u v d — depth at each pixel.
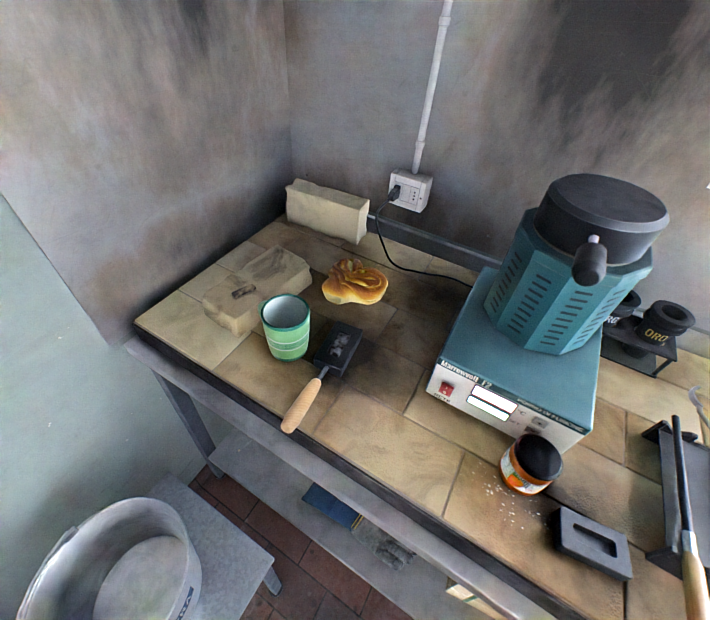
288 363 0.706
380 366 0.712
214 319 0.761
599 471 0.589
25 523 0.797
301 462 0.637
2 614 0.849
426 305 0.839
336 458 0.598
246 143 0.901
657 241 0.723
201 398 0.719
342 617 1.151
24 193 0.551
